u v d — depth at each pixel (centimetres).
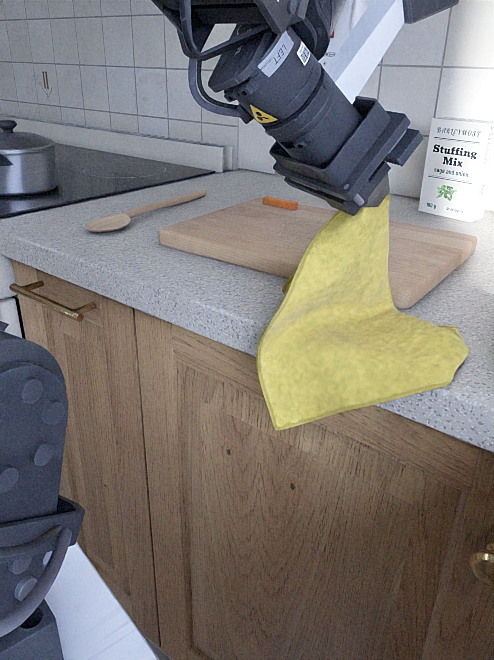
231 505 75.1
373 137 39.5
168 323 70.4
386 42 39.4
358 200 40.3
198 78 38.3
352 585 65.1
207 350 67.4
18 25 161.4
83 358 86.9
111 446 91.8
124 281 66.9
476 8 87.9
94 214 91.0
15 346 21.2
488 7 86.8
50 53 156.5
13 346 21.1
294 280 48.7
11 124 100.4
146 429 82.0
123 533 99.9
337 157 38.9
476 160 86.5
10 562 22.2
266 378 52.5
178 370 72.9
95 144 149.6
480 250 77.2
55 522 23.2
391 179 106.0
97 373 86.4
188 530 85.3
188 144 128.7
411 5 38.0
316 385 50.8
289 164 43.7
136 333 75.5
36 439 22.0
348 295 53.0
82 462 99.2
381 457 57.0
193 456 77.7
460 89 93.2
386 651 65.2
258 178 119.0
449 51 92.4
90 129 148.9
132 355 77.9
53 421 22.2
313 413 51.3
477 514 51.1
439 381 45.3
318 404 50.9
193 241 72.9
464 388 45.1
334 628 69.9
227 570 81.0
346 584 65.7
